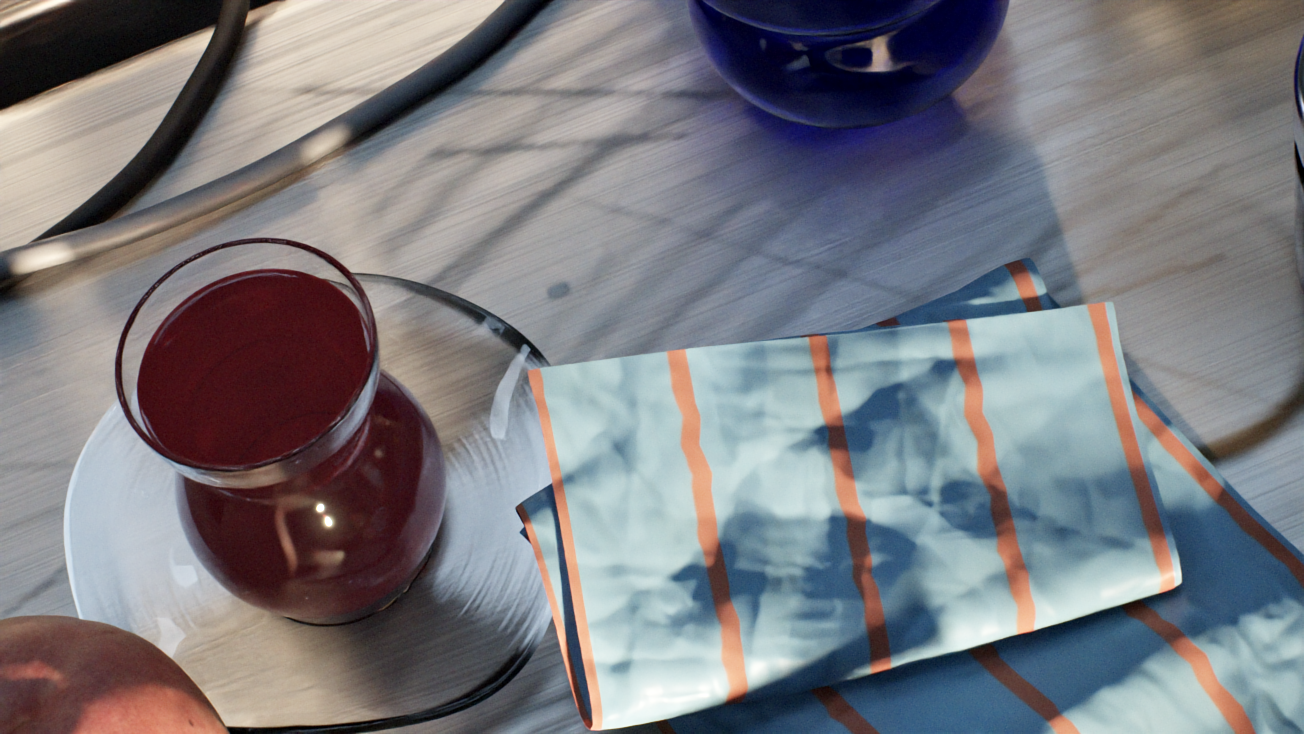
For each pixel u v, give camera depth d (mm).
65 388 826
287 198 844
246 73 865
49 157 862
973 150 820
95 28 903
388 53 861
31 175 860
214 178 850
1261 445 769
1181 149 811
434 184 839
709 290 812
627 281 816
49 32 898
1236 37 824
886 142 825
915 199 815
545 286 819
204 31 878
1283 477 764
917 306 801
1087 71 826
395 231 834
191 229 844
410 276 827
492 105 848
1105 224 804
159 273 839
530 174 836
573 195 831
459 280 824
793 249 814
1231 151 809
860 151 825
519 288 820
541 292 819
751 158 828
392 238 833
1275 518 759
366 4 870
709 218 822
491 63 854
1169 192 806
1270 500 762
